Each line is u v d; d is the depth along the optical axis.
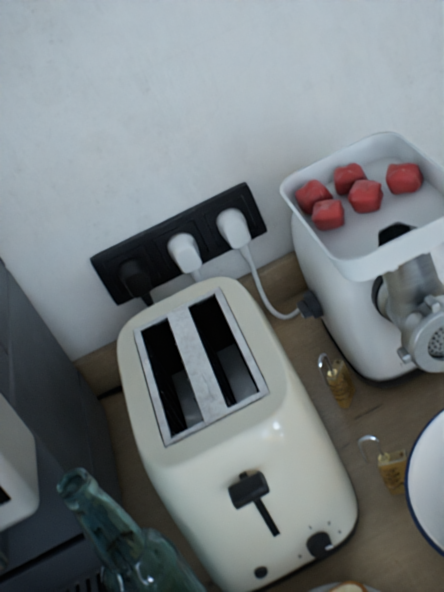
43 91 0.894
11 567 0.773
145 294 1.015
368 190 0.782
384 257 0.705
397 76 1.024
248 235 1.024
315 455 0.710
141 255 1.015
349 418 0.898
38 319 0.925
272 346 0.752
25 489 0.634
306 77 0.986
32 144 0.917
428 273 0.753
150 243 1.011
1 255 0.966
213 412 0.707
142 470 0.943
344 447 0.868
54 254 0.987
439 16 1.005
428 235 0.709
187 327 0.818
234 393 0.820
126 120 0.939
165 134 0.962
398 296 0.765
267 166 1.024
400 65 1.019
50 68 0.885
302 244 0.899
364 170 0.862
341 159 0.862
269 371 0.725
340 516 0.749
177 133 0.966
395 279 0.751
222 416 0.699
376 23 0.982
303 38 0.961
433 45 1.021
